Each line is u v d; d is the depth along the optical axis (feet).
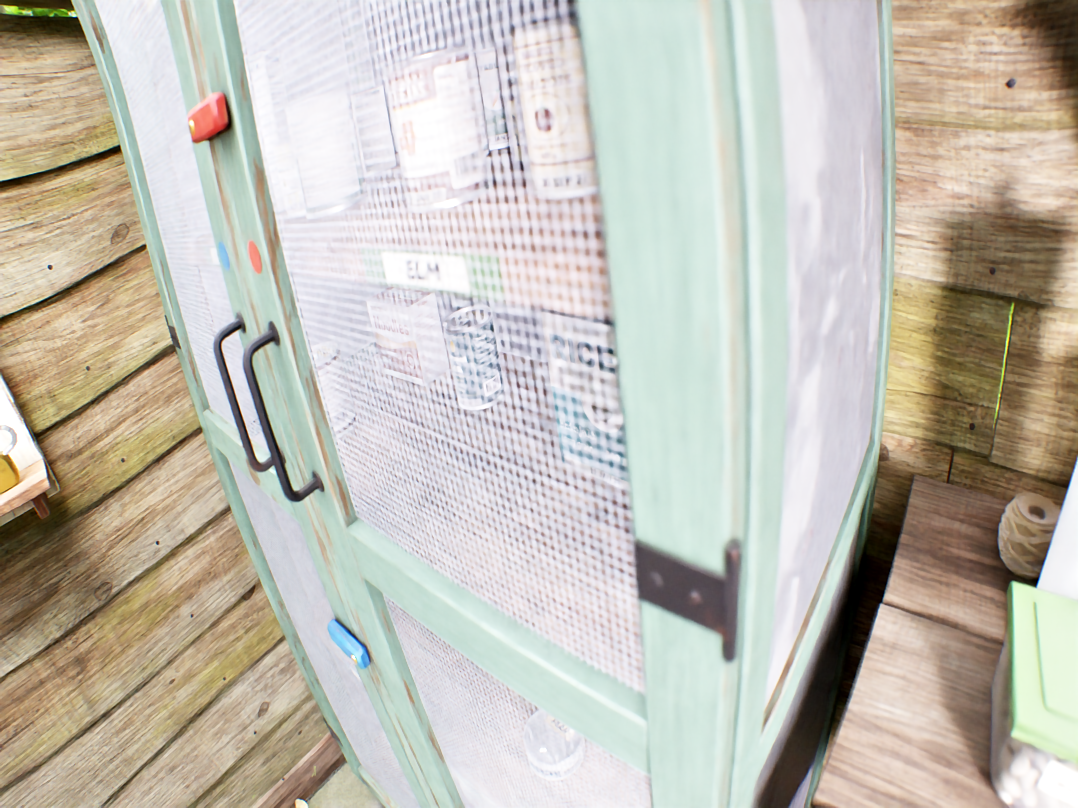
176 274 2.465
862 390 1.746
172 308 2.590
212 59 1.311
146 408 3.261
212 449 2.937
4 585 2.688
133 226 3.005
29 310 2.623
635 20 0.598
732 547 0.799
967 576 1.652
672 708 1.036
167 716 3.534
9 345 2.570
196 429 3.590
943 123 1.656
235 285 1.726
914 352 2.056
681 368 0.746
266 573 3.244
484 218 1.407
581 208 0.823
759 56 0.646
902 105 1.729
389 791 3.862
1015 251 1.638
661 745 1.109
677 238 0.679
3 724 2.765
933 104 1.652
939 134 1.697
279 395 1.782
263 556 3.216
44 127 2.536
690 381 0.745
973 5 1.465
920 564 1.758
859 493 1.877
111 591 3.153
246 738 4.093
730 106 0.617
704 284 0.678
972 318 1.845
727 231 0.647
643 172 0.673
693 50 0.571
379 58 3.228
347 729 3.697
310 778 4.593
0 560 2.644
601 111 0.677
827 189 1.082
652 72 0.613
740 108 0.639
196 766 3.744
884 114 1.609
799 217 0.937
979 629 1.485
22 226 2.537
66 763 3.026
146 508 3.330
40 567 2.812
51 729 2.930
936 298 1.927
